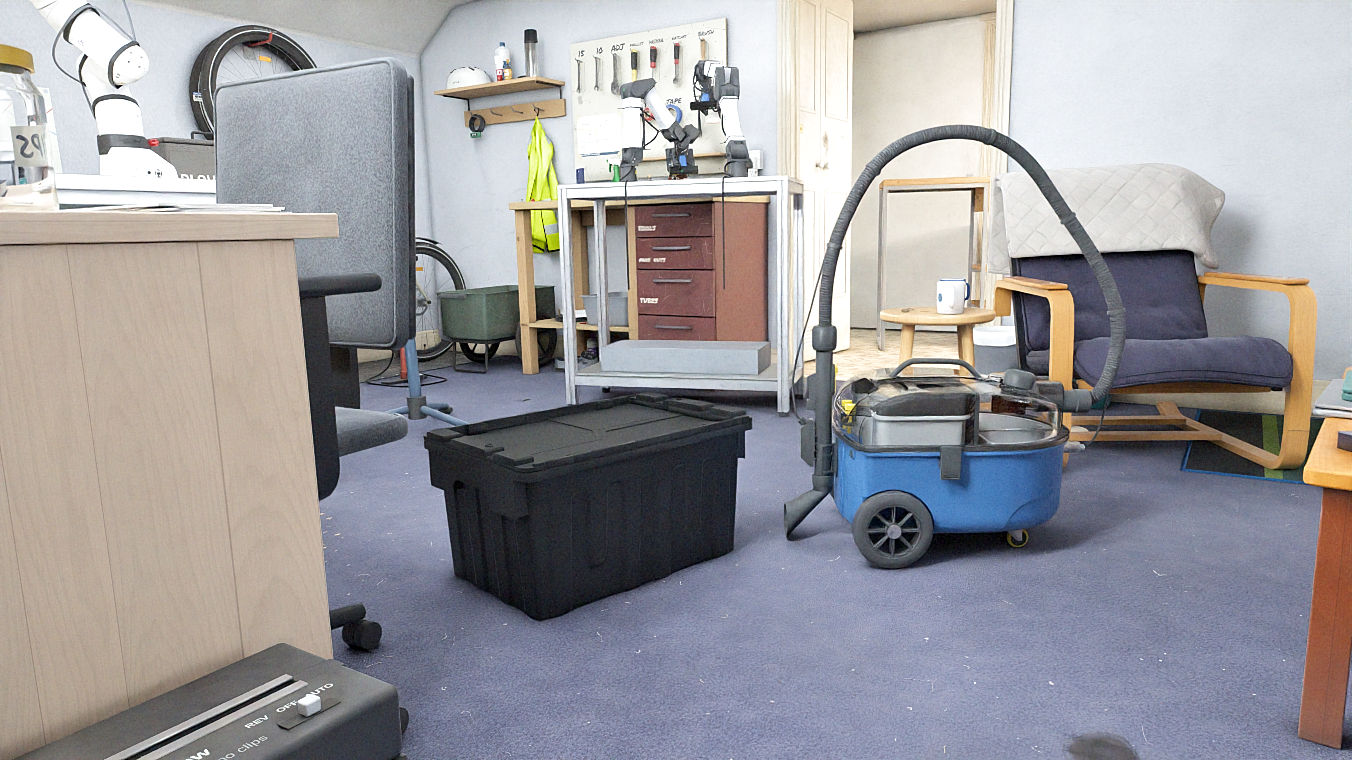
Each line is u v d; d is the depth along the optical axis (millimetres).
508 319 4639
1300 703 1310
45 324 694
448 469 1751
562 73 4799
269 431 861
